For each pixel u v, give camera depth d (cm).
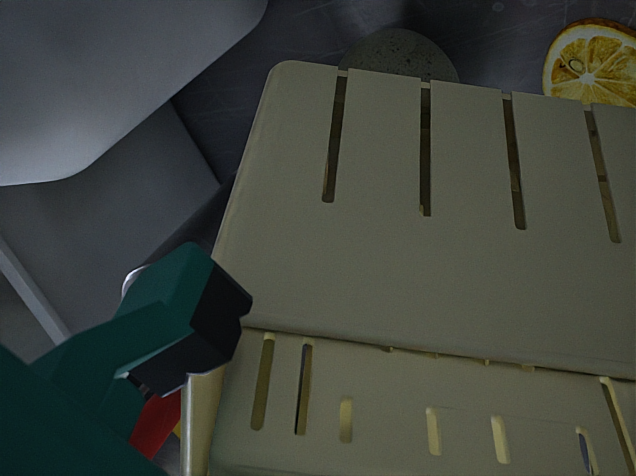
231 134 54.3
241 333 15.7
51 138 36.8
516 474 15.2
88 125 37.5
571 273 19.4
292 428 15.4
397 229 19.7
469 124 22.7
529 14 40.2
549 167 21.8
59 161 37.8
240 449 14.9
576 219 20.6
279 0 46.7
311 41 47.2
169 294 14.9
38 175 38.1
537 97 23.9
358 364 17.1
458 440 15.7
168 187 53.7
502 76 42.8
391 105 22.9
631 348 18.0
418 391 16.6
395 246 19.3
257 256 18.7
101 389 12.9
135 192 51.9
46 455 10.9
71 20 37.2
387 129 22.2
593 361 17.5
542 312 18.5
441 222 20.0
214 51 44.0
